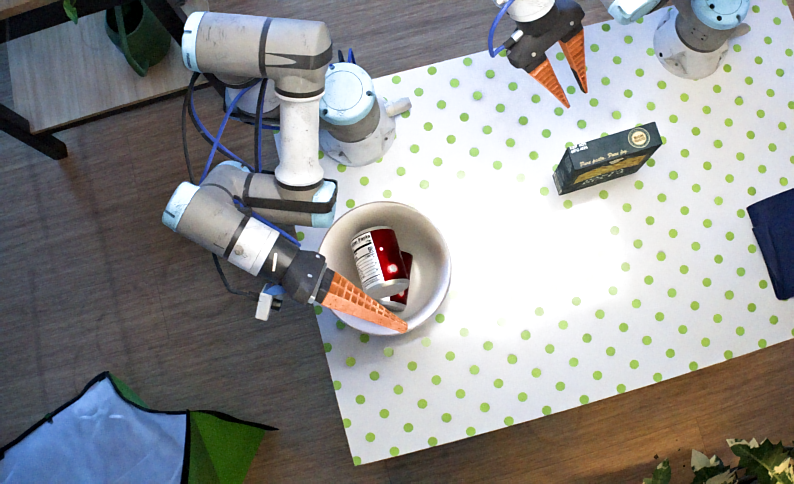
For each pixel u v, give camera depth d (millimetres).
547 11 1048
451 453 2091
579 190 1425
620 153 1243
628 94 1462
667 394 2123
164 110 2290
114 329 2155
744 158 1438
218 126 2280
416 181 1427
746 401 2118
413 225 1281
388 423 1339
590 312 1379
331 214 1148
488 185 1426
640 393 2124
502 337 1370
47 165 2254
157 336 2152
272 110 1241
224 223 1058
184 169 2253
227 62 1034
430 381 1354
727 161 1436
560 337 1370
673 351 1365
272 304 1105
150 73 2062
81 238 2209
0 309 2163
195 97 2298
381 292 1263
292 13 2353
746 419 2107
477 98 1460
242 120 1293
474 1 2361
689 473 2077
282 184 1119
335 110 1240
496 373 1357
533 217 1414
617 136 1249
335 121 1245
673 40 1415
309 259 1107
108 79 2058
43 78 2059
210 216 1055
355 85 1249
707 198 1422
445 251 1232
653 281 1390
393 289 1268
